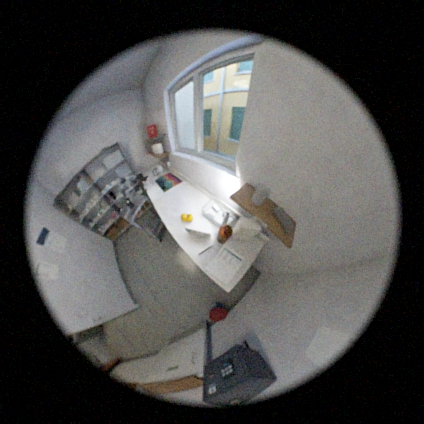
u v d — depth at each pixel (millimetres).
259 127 200
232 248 636
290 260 514
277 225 329
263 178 380
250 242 665
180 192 939
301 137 109
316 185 168
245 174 450
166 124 495
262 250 790
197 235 680
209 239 668
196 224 732
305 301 183
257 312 476
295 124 89
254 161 351
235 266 548
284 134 152
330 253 165
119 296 461
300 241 367
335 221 126
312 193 201
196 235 680
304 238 332
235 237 632
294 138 134
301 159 168
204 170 691
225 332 408
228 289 463
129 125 416
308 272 358
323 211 178
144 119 521
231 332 374
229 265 552
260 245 650
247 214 664
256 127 208
